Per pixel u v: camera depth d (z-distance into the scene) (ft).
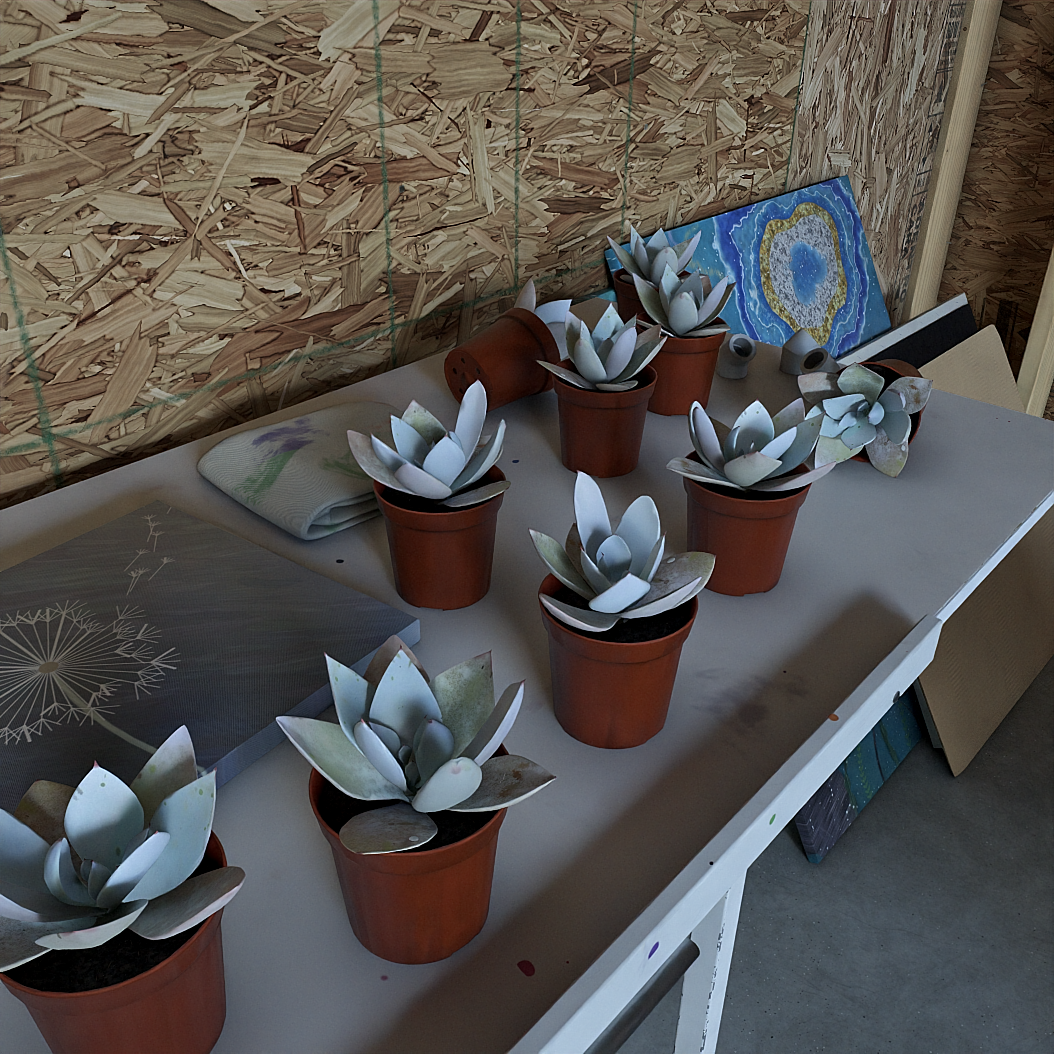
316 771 1.404
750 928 4.535
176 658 1.929
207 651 1.949
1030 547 6.337
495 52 3.497
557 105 3.819
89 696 1.830
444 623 2.139
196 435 3.116
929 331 5.955
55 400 2.740
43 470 2.783
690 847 1.622
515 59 3.578
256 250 3.051
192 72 2.715
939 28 6.075
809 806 4.820
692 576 1.789
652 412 3.103
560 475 2.733
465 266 3.744
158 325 2.893
